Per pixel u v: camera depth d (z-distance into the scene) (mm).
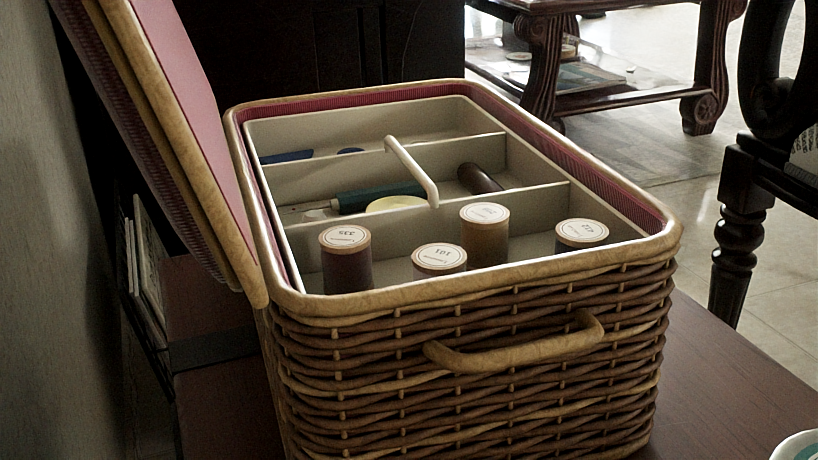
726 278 1051
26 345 524
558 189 409
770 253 1523
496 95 516
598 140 2116
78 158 1086
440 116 556
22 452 457
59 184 841
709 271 1467
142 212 1073
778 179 922
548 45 1817
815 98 873
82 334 792
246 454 389
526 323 320
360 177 466
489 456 347
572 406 348
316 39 1209
